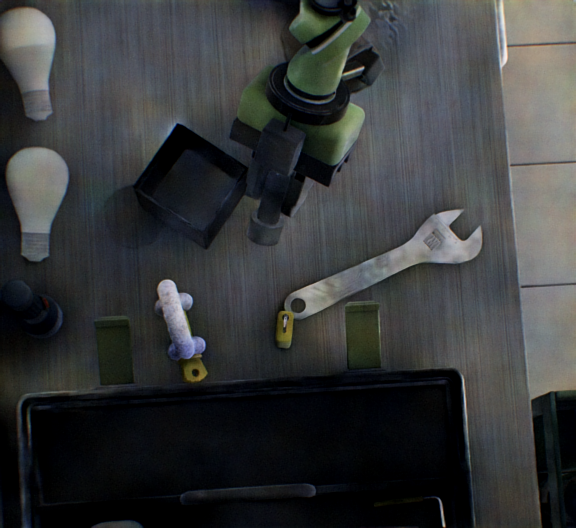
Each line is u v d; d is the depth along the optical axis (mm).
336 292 1377
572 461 2246
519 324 1390
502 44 1523
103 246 1380
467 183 1407
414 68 1421
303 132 1151
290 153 1144
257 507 1288
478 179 1408
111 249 1380
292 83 1138
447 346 1383
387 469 1299
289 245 1390
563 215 2314
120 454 1289
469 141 1413
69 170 1389
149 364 1366
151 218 1387
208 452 1293
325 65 1115
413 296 1388
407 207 1401
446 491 1298
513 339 1387
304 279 1385
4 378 1358
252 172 1208
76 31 1409
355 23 1094
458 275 1393
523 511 1364
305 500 1291
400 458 1301
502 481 1367
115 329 1294
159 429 1294
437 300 1389
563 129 2334
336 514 1291
